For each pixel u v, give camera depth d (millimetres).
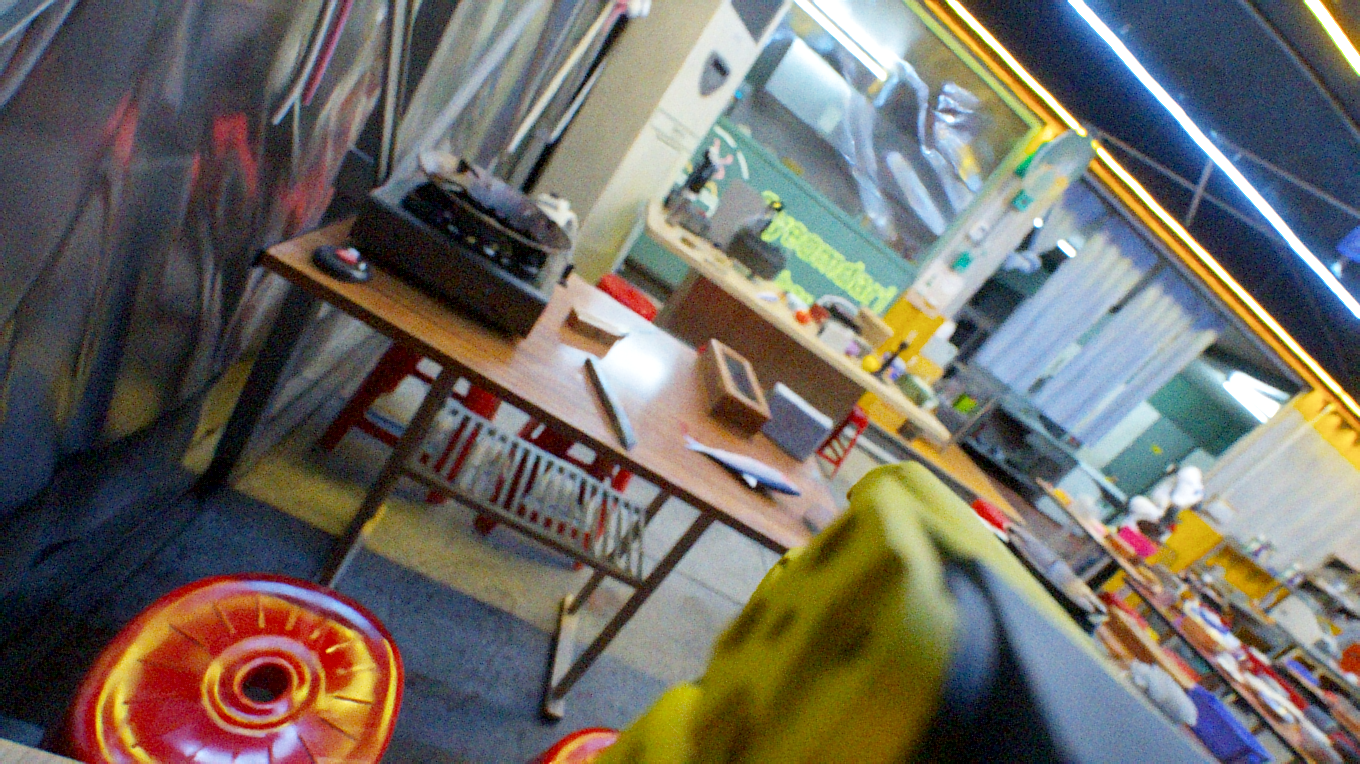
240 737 592
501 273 918
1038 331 4793
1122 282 4662
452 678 1282
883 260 4361
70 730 526
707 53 2952
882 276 4410
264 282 1942
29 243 955
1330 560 5909
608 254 3570
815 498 1242
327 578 1192
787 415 1352
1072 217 4446
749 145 3974
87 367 1330
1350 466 5395
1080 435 5266
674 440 1043
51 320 1367
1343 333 4546
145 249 1729
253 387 1195
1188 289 4721
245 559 1212
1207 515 5514
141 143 2132
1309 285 4506
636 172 3216
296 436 1534
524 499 1885
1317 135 3224
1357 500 5598
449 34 983
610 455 898
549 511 1914
